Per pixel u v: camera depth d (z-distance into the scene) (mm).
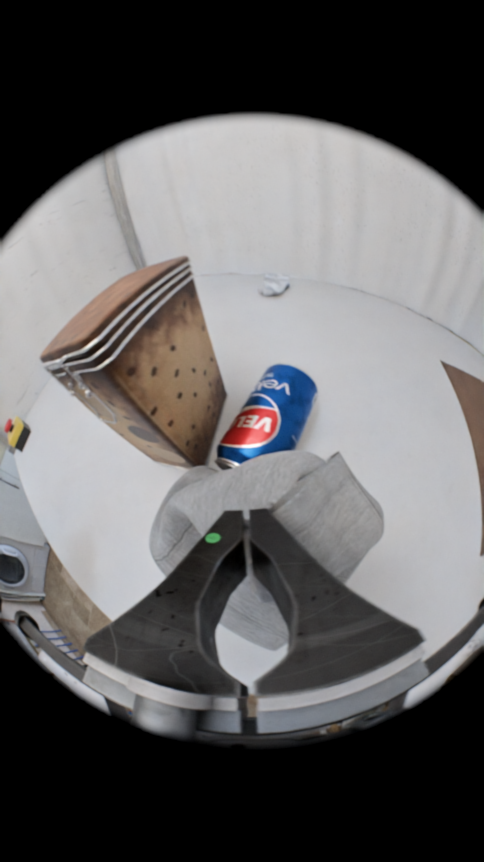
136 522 182
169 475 207
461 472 166
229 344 306
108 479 209
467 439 186
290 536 67
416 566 128
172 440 139
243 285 442
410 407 223
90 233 235
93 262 331
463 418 203
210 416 203
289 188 210
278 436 154
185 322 124
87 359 61
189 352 140
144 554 164
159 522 175
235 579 65
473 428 189
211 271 526
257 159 129
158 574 154
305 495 113
